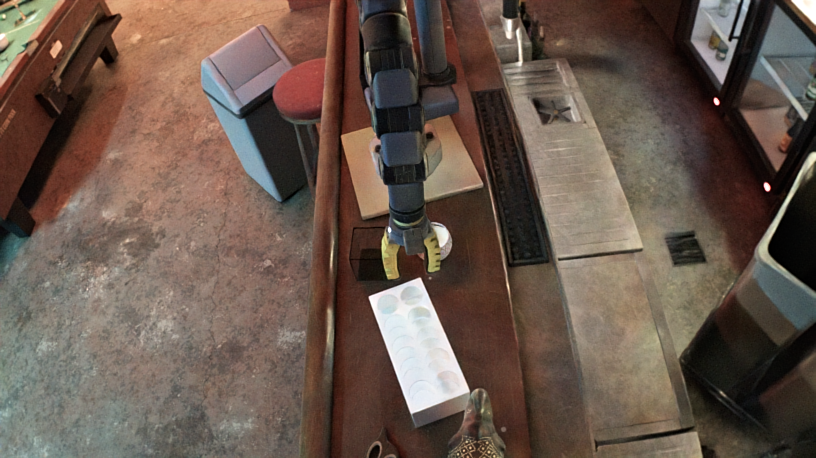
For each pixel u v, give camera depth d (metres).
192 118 3.335
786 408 1.237
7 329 2.644
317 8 3.829
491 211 1.072
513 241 1.031
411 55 0.535
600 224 1.293
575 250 1.268
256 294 2.399
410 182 0.590
